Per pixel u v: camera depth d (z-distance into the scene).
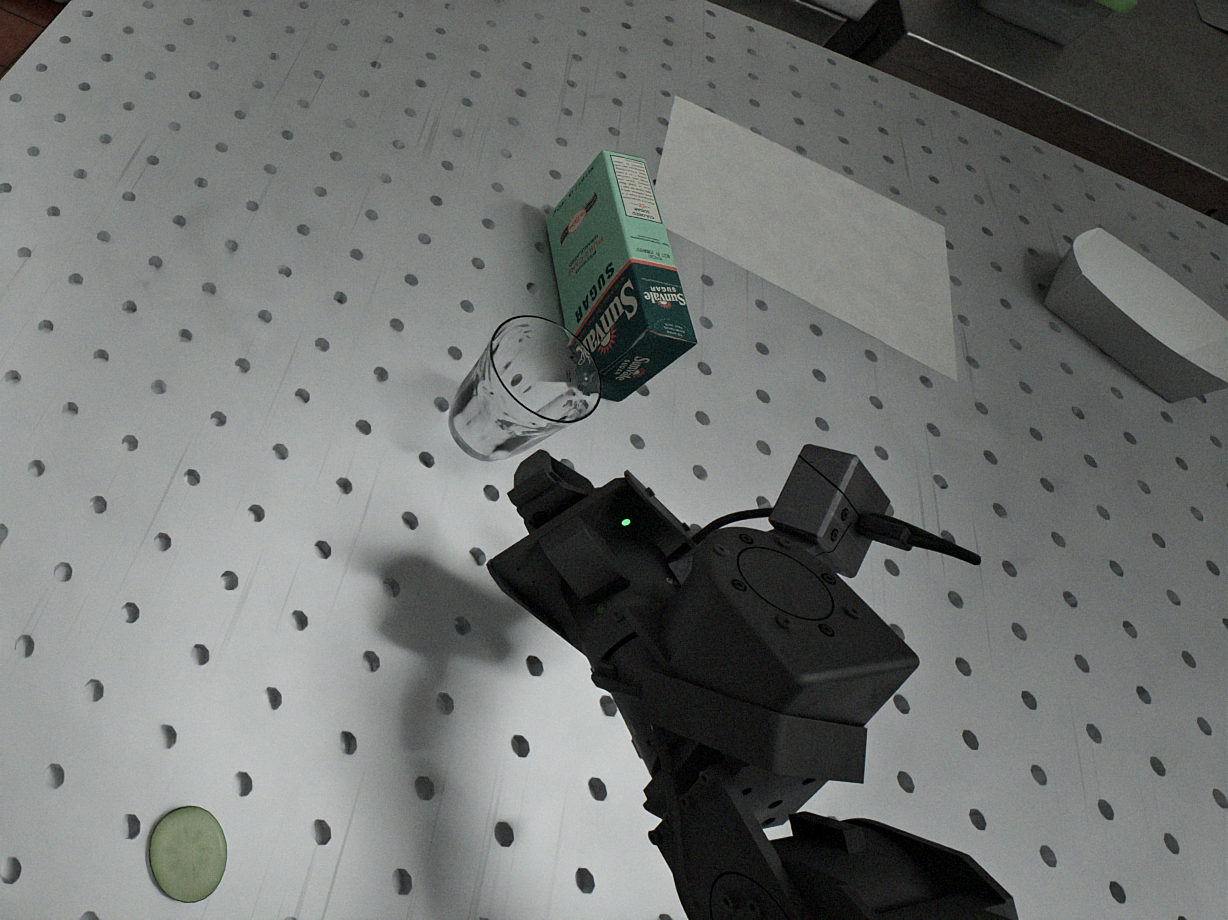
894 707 0.461
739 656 0.274
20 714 0.440
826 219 0.702
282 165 0.694
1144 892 0.402
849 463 0.313
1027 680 0.472
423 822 0.419
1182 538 0.535
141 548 0.497
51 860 0.401
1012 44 0.917
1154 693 0.469
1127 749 0.448
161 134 0.707
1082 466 0.567
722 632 0.282
